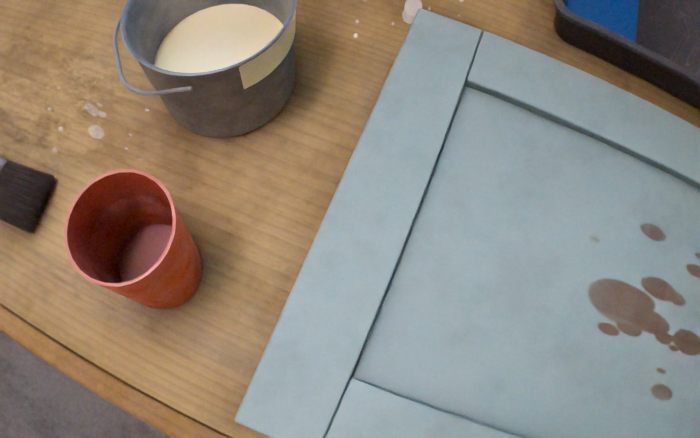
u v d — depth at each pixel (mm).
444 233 379
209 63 431
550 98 407
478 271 370
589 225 380
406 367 349
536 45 483
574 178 393
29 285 409
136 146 449
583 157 398
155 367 389
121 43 487
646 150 392
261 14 447
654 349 348
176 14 436
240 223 426
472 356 351
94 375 386
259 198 433
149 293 341
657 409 333
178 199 433
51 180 428
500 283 367
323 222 374
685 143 395
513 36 486
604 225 380
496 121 408
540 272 369
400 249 367
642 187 390
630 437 327
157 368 389
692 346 346
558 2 440
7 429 1176
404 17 492
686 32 464
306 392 337
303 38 484
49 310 402
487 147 401
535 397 340
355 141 448
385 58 476
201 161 444
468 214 383
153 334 397
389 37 484
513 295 364
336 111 458
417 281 368
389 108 403
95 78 474
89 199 337
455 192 389
